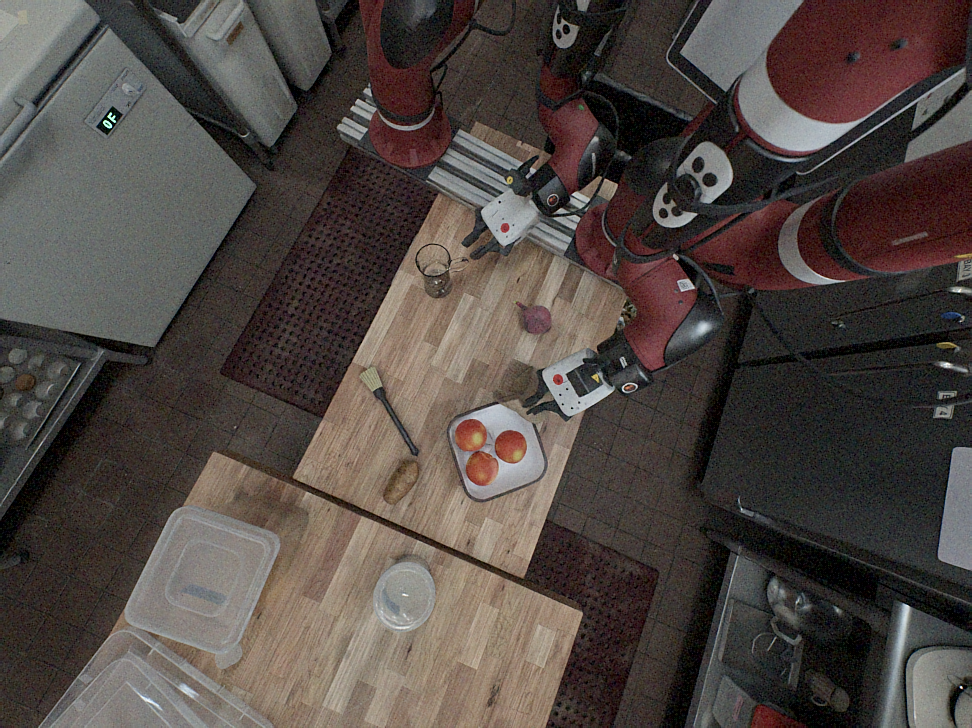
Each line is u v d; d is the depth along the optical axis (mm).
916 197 275
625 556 1620
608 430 1719
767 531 1698
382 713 676
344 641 691
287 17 1501
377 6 549
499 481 774
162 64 1418
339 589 706
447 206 888
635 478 1691
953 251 266
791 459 1174
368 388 797
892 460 913
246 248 1730
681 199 338
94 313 1279
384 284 1741
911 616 876
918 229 275
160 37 1151
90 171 1099
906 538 826
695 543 1661
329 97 1910
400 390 802
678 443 1736
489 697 695
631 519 1656
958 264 957
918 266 305
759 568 1426
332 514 728
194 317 1654
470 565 733
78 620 1417
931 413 880
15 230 995
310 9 1596
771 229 436
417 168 848
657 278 487
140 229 1307
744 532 1690
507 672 705
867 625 1421
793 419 1229
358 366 803
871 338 1092
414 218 1827
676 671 1560
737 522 1694
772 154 263
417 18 524
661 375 1789
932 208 264
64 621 1414
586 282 883
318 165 1835
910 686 831
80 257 1167
